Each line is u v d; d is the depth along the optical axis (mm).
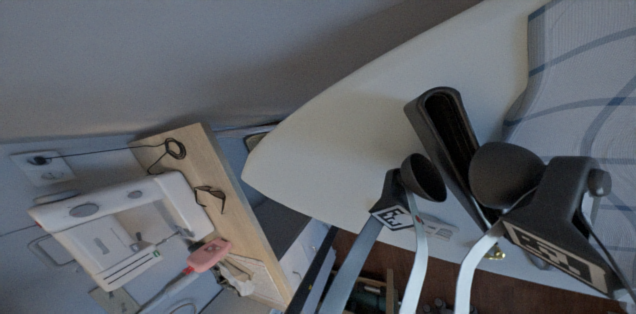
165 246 772
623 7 90
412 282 59
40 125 370
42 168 517
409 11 188
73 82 214
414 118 99
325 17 173
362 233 89
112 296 580
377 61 147
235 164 1171
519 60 114
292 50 231
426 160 110
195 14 140
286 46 217
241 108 577
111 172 665
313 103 183
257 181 268
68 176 555
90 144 630
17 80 188
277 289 696
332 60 291
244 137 1279
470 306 1210
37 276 503
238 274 736
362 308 1442
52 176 539
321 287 1213
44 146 547
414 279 60
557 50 104
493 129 133
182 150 558
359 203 210
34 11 113
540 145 124
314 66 305
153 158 667
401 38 253
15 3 106
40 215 382
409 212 84
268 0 139
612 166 115
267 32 181
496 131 133
